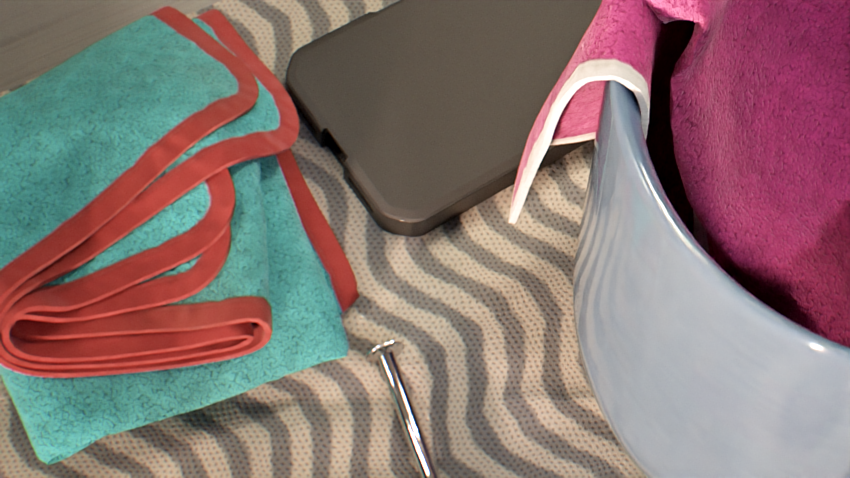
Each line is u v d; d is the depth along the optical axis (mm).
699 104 545
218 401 623
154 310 611
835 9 580
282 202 649
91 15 691
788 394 501
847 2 579
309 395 629
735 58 564
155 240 619
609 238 534
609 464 630
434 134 670
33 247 603
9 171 617
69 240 608
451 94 679
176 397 608
